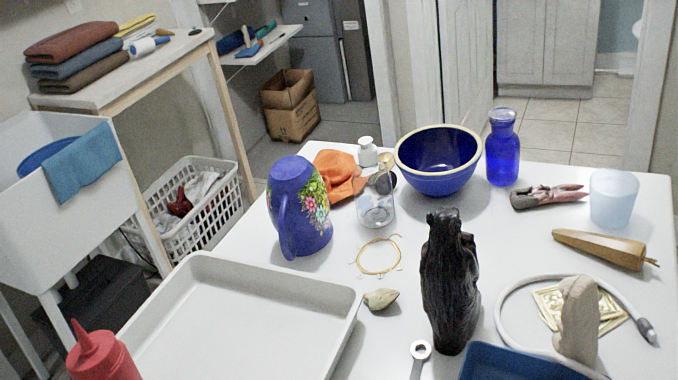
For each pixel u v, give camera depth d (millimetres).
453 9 2212
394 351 601
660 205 710
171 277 728
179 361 649
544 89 3093
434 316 556
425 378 564
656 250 646
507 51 3040
